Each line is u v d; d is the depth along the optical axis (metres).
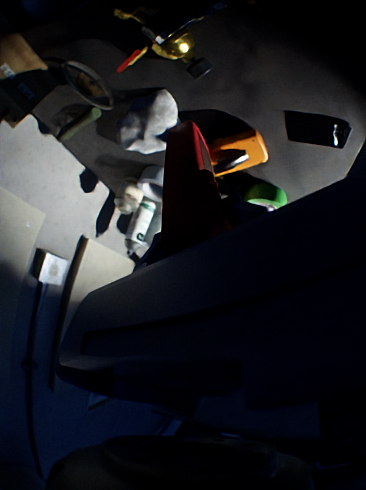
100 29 0.112
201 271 0.076
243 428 1.431
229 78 0.185
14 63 0.098
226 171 0.318
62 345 0.094
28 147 0.328
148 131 0.293
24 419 0.303
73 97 0.247
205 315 0.064
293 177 0.339
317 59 0.104
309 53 0.102
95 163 0.484
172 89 0.225
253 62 0.149
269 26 0.089
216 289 0.065
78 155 0.453
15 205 0.317
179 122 0.288
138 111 0.256
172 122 0.281
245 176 0.393
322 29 0.059
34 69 0.141
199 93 0.224
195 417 1.619
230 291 0.061
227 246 0.076
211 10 0.070
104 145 0.396
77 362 0.076
